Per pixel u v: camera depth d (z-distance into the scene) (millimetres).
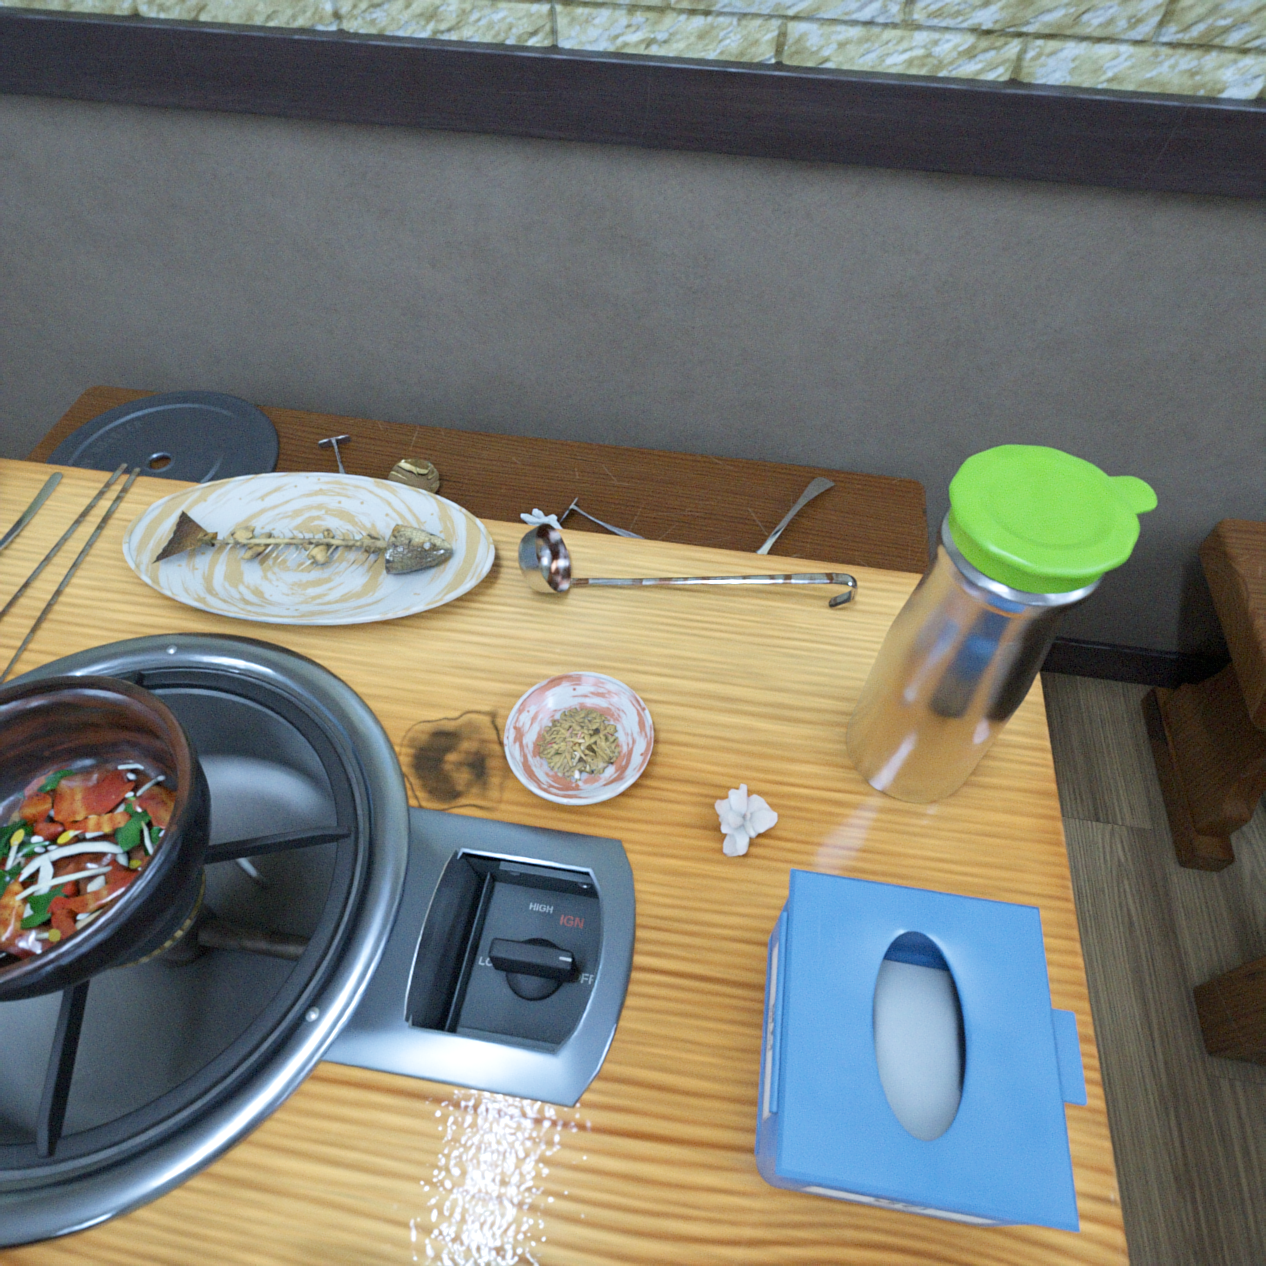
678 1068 463
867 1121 369
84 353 1267
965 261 943
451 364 1173
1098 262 921
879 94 808
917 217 913
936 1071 459
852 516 1105
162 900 446
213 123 955
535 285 1054
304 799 673
